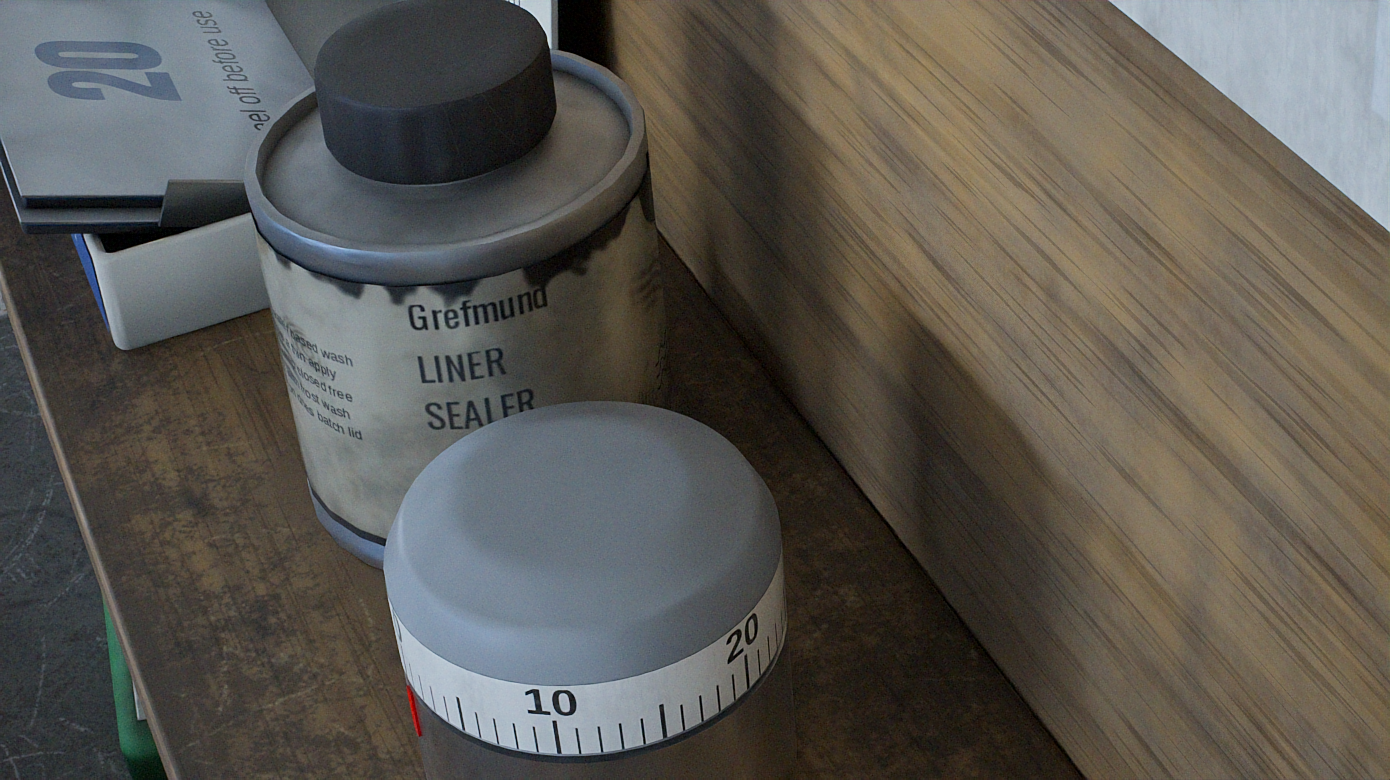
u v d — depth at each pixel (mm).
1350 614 313
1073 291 364
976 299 399
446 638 374
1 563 1047
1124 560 375
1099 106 338
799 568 463
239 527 485
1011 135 368
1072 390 375
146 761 917
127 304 529
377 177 433
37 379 531
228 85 588
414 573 380
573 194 435
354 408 447
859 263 445
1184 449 345
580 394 448
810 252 467
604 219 435
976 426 415
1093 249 354
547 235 426
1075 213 356
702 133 507
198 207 531
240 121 573
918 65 393
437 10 449
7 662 996
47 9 605
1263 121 295
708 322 527
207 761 434
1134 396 355
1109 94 334
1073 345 370
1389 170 272
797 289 480
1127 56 326
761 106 468
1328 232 292
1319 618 321
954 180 393
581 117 454
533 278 429
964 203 392
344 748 434
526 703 372
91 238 529
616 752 378
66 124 553
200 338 538
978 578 435
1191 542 351
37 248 573
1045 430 389
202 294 535
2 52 578
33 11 602
